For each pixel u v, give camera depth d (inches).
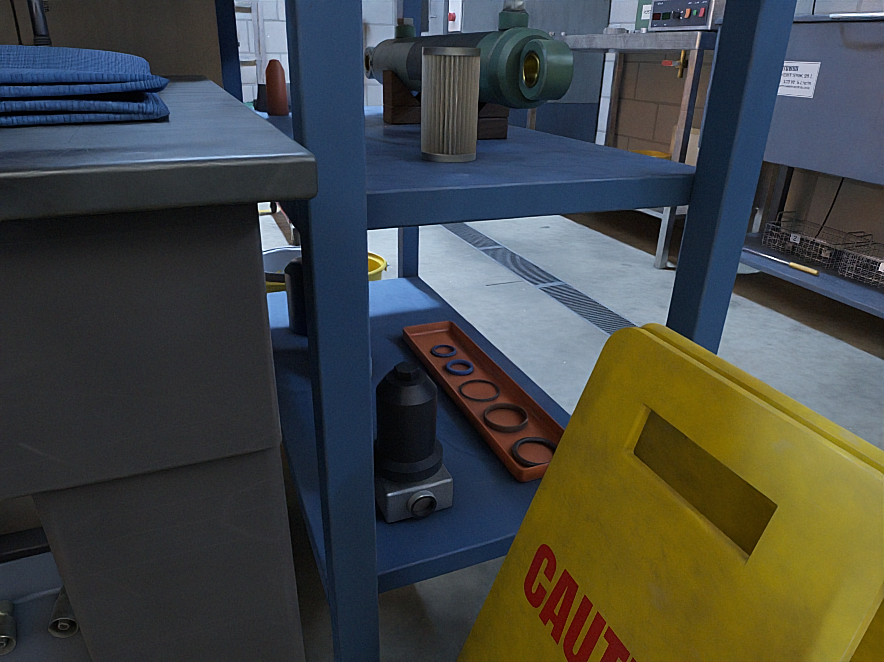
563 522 16.64
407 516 25.72
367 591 20.93
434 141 21.74
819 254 84.34
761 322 76.77
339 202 15.02
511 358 65.77
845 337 73.05
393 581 23.49
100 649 6.75
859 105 62.92
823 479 10.47
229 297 5.47
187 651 7.25
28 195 4.14
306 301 16.97
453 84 20.78
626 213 131.27
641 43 91.30
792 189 96.62
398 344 41.63
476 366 38.68
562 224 120.64
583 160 23.19
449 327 43.62
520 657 17.63
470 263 95.99
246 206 5.21
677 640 12.81
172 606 6.89
